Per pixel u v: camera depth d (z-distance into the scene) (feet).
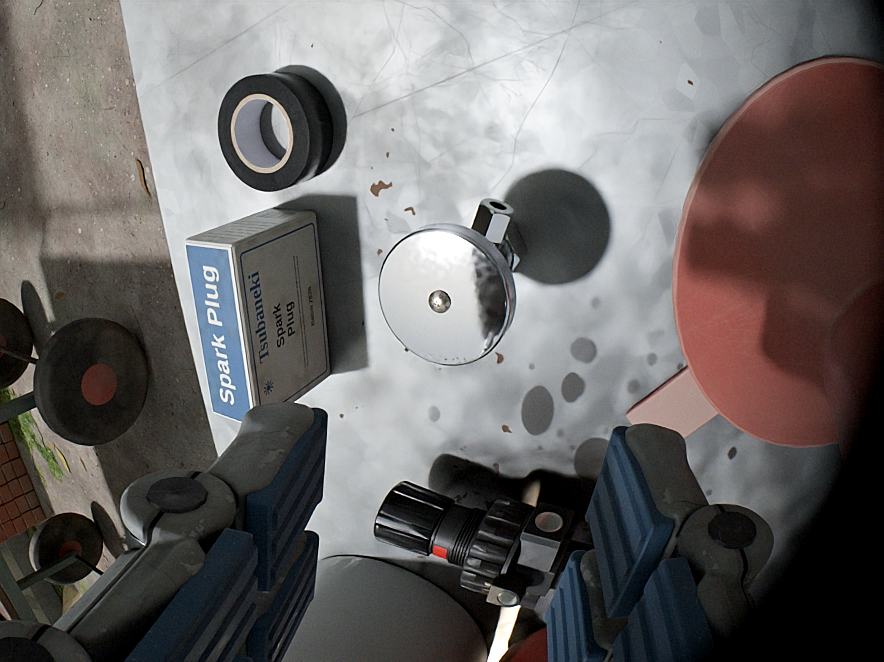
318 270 0.969
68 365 5.080
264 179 0.935
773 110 0.436
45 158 6.276
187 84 1.094
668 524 0.169
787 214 0.386
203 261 0.863
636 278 0.632
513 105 0.709
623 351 0.656
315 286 0.964
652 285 0.618
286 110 0.878
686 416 0.580
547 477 0.750
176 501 0.224
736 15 0.479
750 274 0.427
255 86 0.907
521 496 0.791
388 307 0.663
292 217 0.932
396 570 0.975
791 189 0.388
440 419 0.875
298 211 0.968
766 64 0.465
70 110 5.755
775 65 0.457
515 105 0.707
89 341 5.257
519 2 0.670
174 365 5.501
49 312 7.027
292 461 0.261
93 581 8.978
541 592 0.628
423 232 0.615
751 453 0.520
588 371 0.695
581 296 0.690
